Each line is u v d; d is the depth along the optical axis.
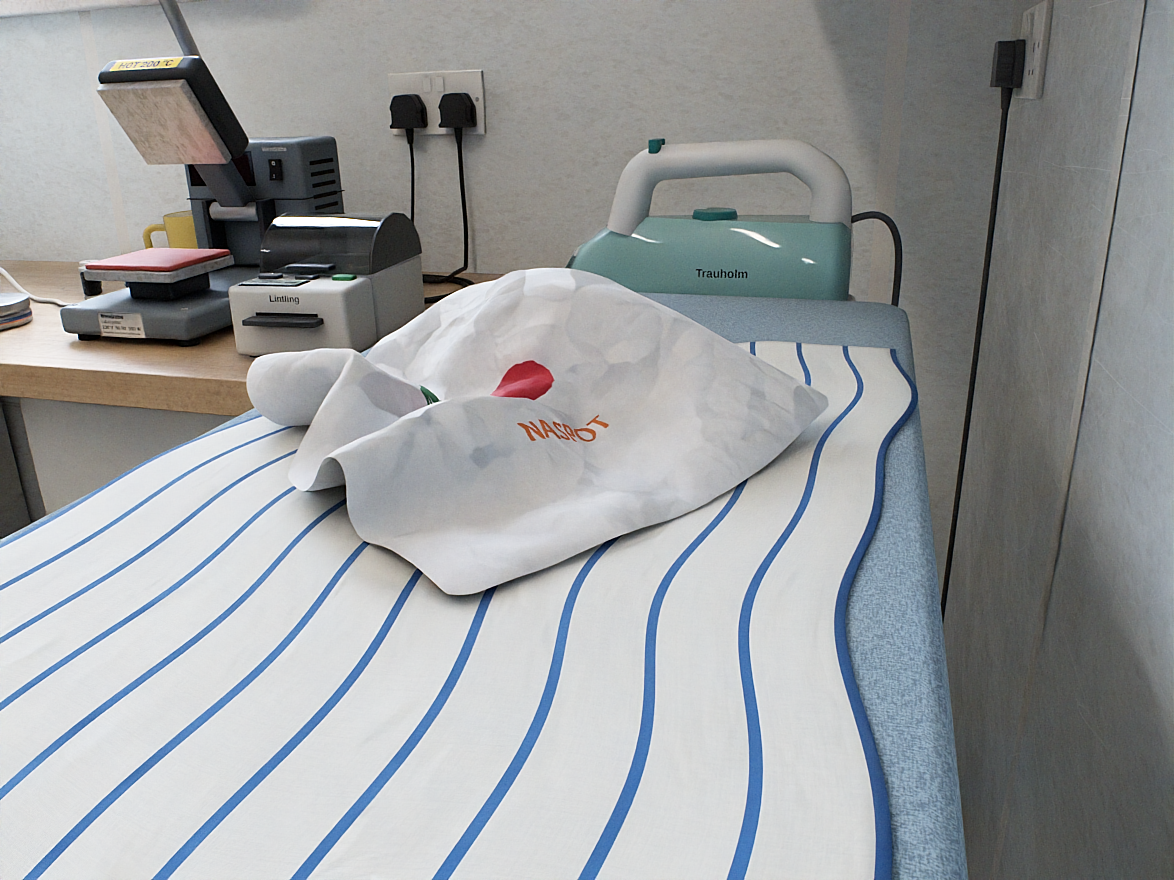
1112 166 0.569
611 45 1.215
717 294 0.830
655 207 1.271
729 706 0.265
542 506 0.389
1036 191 0.839
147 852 0.216
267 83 1.375
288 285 0.909
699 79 1.198
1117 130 0.563
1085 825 0.510
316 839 0.220
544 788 0.235
